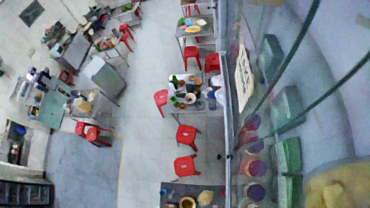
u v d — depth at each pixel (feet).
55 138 9.786
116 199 7.118
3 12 3.759
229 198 1.504
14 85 6.192
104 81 8.631
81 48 12.500
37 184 6.267
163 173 7.479
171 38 11.876
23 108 7.154
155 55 11.289
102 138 8.988
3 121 8.549
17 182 4.647
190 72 9.963
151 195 7.029
